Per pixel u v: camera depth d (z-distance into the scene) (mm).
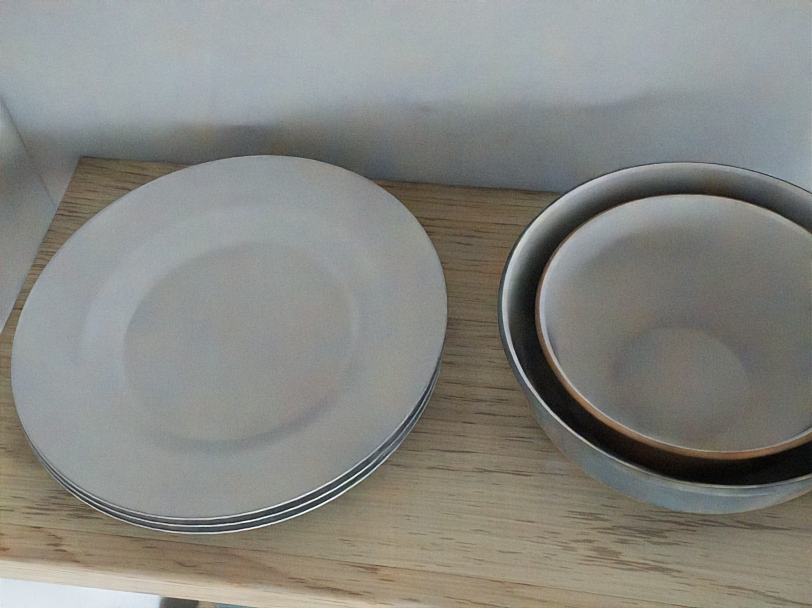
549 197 542
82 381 465
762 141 502
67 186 567
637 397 455
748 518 436
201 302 494
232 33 498
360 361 460
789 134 497
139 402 466
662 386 458
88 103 550
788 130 495
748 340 463
